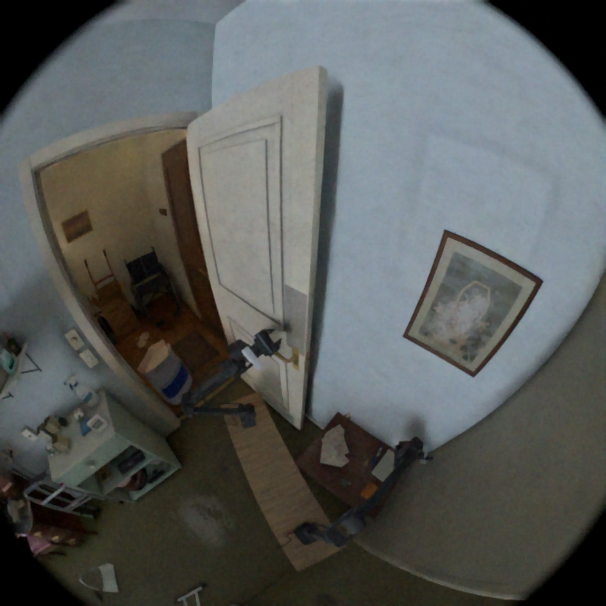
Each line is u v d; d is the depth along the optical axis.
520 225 0.275
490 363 0.473
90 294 2.004
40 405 0.452
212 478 1.223
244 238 0.770
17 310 0.313
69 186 1.139
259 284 0.858
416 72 0.223
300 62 0.351
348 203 0.580
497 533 0.134
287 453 1.077
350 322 0.830
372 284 0.673
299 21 0.220
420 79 0.232
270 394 1.588
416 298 0.583
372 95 0.333
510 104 0.128
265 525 0.984
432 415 0.739
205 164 0.698
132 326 2.358
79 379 0.694
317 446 1.071
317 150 0.410
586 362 0.145
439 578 0.142
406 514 0.566
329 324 0.924
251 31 0.296
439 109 0.260
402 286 0.599
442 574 0.149
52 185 0.914
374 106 0.353
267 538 0.903
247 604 0.426
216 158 0.634
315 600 0.492
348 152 0.483
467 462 0.470
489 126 0.205
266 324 1.009
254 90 0.379
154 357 1.524
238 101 0.431
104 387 0.852
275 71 0.411
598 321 0.124
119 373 0.918
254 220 0.677
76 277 1.732
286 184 0.518
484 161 0.267
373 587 0.538
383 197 0.498
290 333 0.895
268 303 0.883
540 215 0.222
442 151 0.324
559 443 0.139
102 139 0.386
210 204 0.820
